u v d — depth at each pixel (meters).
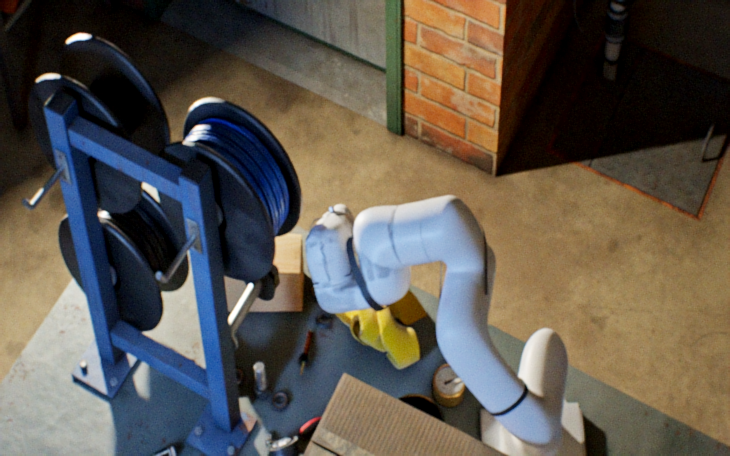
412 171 4.028
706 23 4.352
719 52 4.278
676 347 3.656
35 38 4.383
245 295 2.431
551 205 3.943
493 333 2.607
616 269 3.808
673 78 4.220
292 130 4.132
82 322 2.644
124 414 2.524
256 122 2.165
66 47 2.318
